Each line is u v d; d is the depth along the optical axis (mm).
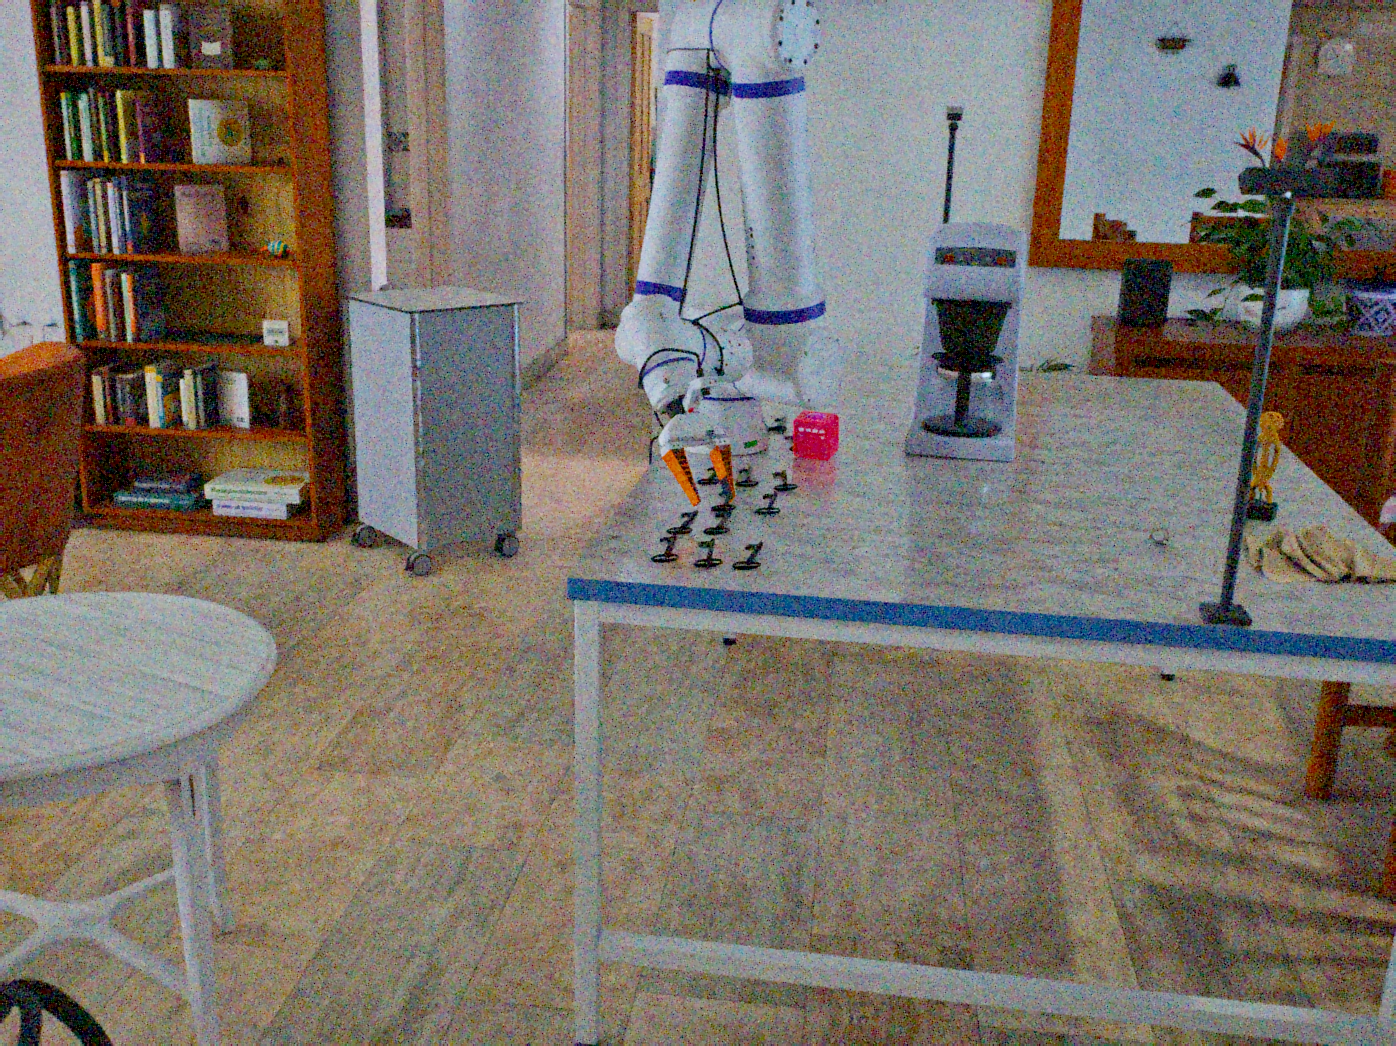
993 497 2532
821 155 4537
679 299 2579
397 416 4486
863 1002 2456
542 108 7582
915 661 3965
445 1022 2374
